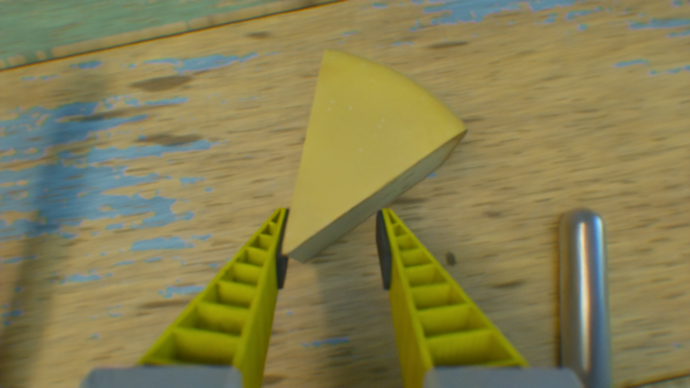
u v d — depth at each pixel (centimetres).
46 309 18.4
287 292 18.3
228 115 19.8
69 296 18.5
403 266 12.0
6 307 18.5
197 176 19.3
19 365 18.0
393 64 20.1
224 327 10.3
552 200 18.7
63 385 17.9
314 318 18.1
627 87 19.6
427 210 18.8
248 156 19.5
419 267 12.0
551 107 19.5
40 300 18.5
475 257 18.4
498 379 7.6
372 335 17.9
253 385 9.7
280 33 20.5
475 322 10.1
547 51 20.0
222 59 20.4
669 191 18.7
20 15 21.0
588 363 16.0
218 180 19.3
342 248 18.6
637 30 20.1
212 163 19.4
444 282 11.3
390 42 20.3
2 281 18.7
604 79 19.7
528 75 19.8
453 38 20.3
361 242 18.6
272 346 17.9
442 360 9.4
